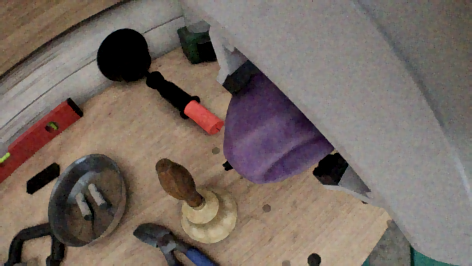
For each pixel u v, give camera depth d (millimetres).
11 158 316
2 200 285
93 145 350
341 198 258
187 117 355
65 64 350
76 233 240
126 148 339
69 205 267
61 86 371
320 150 104
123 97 421
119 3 350
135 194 287
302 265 215
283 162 108
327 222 242
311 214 251
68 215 257
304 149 106
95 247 239
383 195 63
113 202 269
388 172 53
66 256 229
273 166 106
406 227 65
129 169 313
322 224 241
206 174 299
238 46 61
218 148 324
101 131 369
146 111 387
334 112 53
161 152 328
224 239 243
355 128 52
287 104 94
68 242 210
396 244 885
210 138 336
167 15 443
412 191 50
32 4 222
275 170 109
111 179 291
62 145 358
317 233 235
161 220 262
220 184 288
